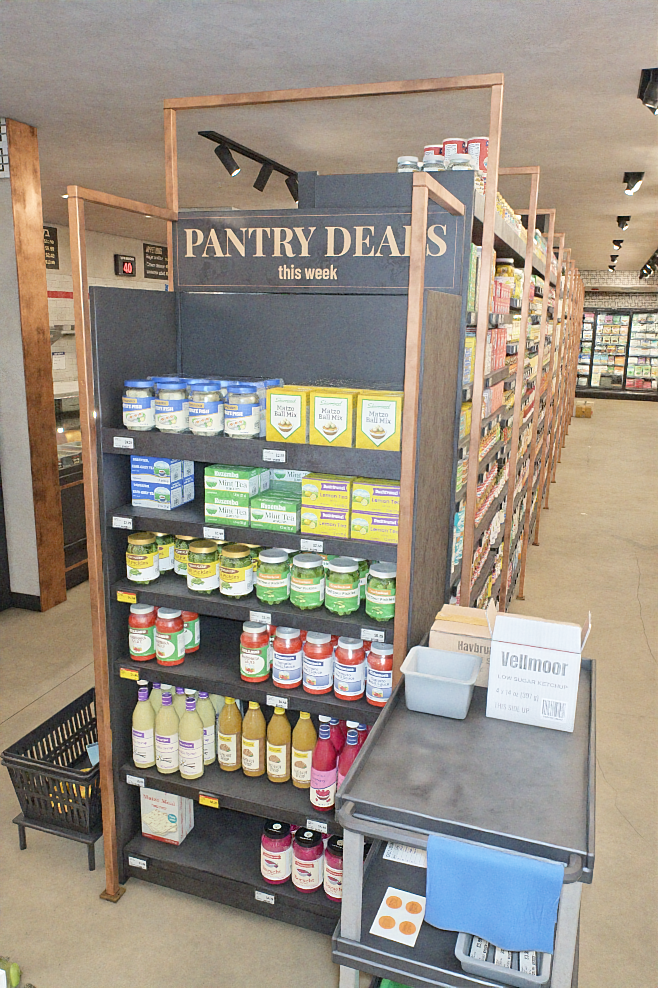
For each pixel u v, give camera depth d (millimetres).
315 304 2224
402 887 1595
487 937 1230
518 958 1407
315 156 4687
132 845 2382
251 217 2240
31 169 4104
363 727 2134
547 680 1626
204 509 2169
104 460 2090
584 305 17871
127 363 2149
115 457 2137
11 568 4557
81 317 1938
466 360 2357
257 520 1985
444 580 2303
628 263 12552
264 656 2096
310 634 2044
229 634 2426
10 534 4504
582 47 2719
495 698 1674
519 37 2637
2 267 4125
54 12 2511
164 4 2425
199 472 2472
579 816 1357
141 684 2254
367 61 2922
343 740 2169
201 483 2479
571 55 2804
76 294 1928
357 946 1410
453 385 2131
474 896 1226
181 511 2141
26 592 4558
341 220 2155
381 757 1525
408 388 1697
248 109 3646
